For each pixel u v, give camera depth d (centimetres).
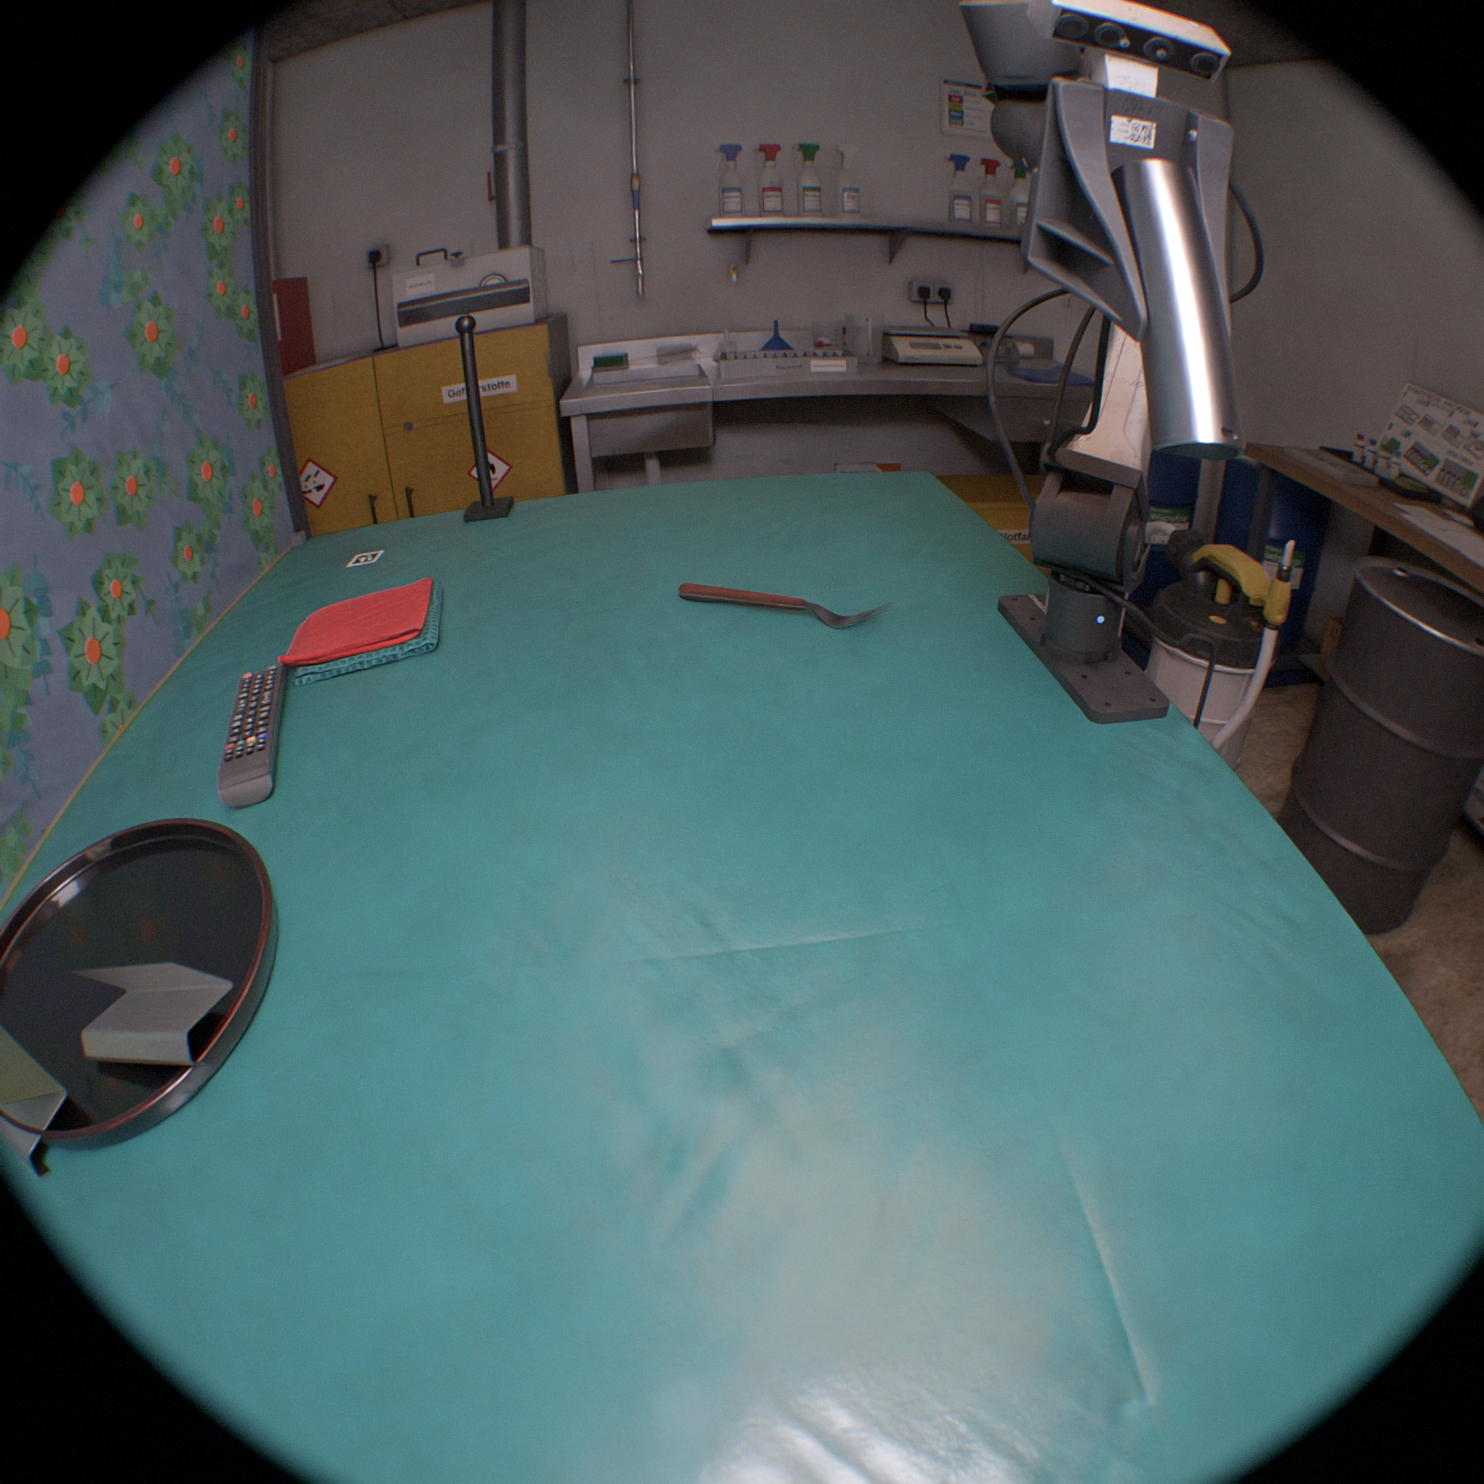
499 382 182.6
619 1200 27.0
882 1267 24.3
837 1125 29.9
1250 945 35.8
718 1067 32.6
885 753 51.7
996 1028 33.5
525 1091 31.2
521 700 58.7
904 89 187.3
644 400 180.4
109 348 49.1
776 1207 26.8
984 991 35.4
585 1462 17.2
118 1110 26.0
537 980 36.6
